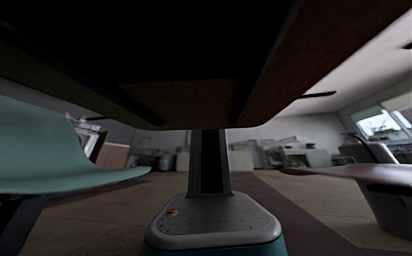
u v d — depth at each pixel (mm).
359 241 502
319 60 181
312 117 4640
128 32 133
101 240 541
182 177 2577
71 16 117
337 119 4419
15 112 404
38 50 139
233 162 3648
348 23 132
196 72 194
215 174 642
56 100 3355
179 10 114
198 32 134
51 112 503
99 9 112
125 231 608
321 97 3473
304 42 152
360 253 439
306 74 210
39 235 588
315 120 4564
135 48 151
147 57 165
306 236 541
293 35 143
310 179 2022
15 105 411
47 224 693
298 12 121
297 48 160
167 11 115
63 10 112
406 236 513
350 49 163
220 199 540
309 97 3342
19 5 108
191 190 598
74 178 223
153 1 107
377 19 128
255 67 171
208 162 670
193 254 253
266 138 4622
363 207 844
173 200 539
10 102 403
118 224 678
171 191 1397
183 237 277
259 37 129
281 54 169
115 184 1910
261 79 221
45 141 448
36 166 398
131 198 1158
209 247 259
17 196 215
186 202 509
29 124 426
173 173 3463
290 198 1067
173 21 123
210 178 631
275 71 201
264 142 4567
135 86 234
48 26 125
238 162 3618
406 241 497
